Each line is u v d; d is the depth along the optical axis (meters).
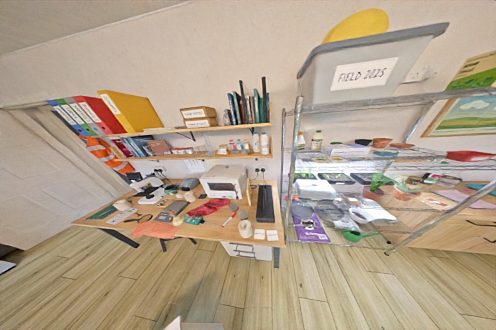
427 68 0.579
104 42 0.713
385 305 0.698
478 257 0.884
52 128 1.484
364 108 0.737
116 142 0.972
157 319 0.711
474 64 0.443
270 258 0.906
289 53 0.634
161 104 0.894
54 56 0.795
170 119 0.958
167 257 1.048
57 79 0.886
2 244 1.187
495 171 0.861
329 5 0.525
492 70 0.410
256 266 0.933
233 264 0.958
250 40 0.624
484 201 0.698
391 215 0.857
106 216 0.833
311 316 0.679
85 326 0.705
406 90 0.660
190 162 1.216
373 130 0.806
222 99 0.816
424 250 0.954
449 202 0.724
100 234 1.340
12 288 0.913
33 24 0.625
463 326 0.613
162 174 1.319
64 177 1.463
